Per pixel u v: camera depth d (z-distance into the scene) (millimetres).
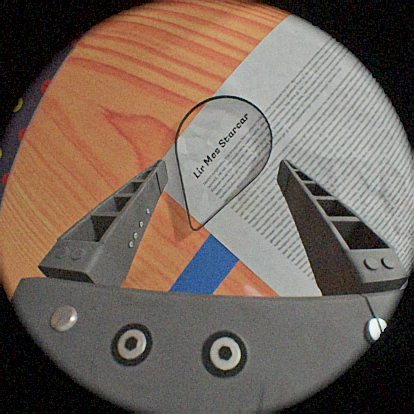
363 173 145
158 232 187
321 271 68
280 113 157
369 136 142
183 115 176
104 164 196
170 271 187
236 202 169
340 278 55
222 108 167
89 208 204
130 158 190
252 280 171
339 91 145
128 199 88
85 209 205
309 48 147
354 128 145
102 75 192
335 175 151
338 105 146
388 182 141
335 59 143
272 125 159
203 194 175
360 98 141
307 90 151
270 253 166
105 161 196
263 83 158
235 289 174
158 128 181
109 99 192
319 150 152
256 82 160
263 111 160
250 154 164
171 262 186
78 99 201
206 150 172
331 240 62
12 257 244
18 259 240
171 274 187
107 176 196
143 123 185
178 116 177
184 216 181
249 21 157
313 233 76
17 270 243
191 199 178
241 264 172
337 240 59
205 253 178
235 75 163
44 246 224
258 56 157
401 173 137
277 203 162
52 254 58
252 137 163
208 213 175
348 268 52
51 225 218
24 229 232
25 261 235
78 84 200
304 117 153
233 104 165
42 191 219
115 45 188
